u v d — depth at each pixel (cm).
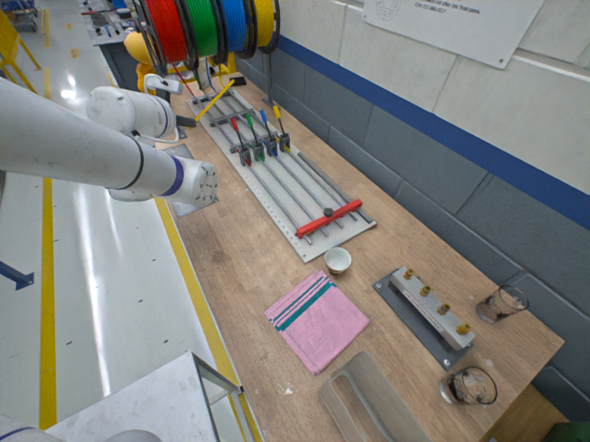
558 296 59.9
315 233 79.2
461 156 65.8
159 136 61.9
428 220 83.4
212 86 140.7
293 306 65.1
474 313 64.6
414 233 80.8
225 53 97.5
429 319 58.2
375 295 67.6
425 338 59.9
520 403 68.9
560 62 44.8
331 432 49.8
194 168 51.5
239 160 102.5
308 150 108.9
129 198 56.2
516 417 67.0
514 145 55.1
